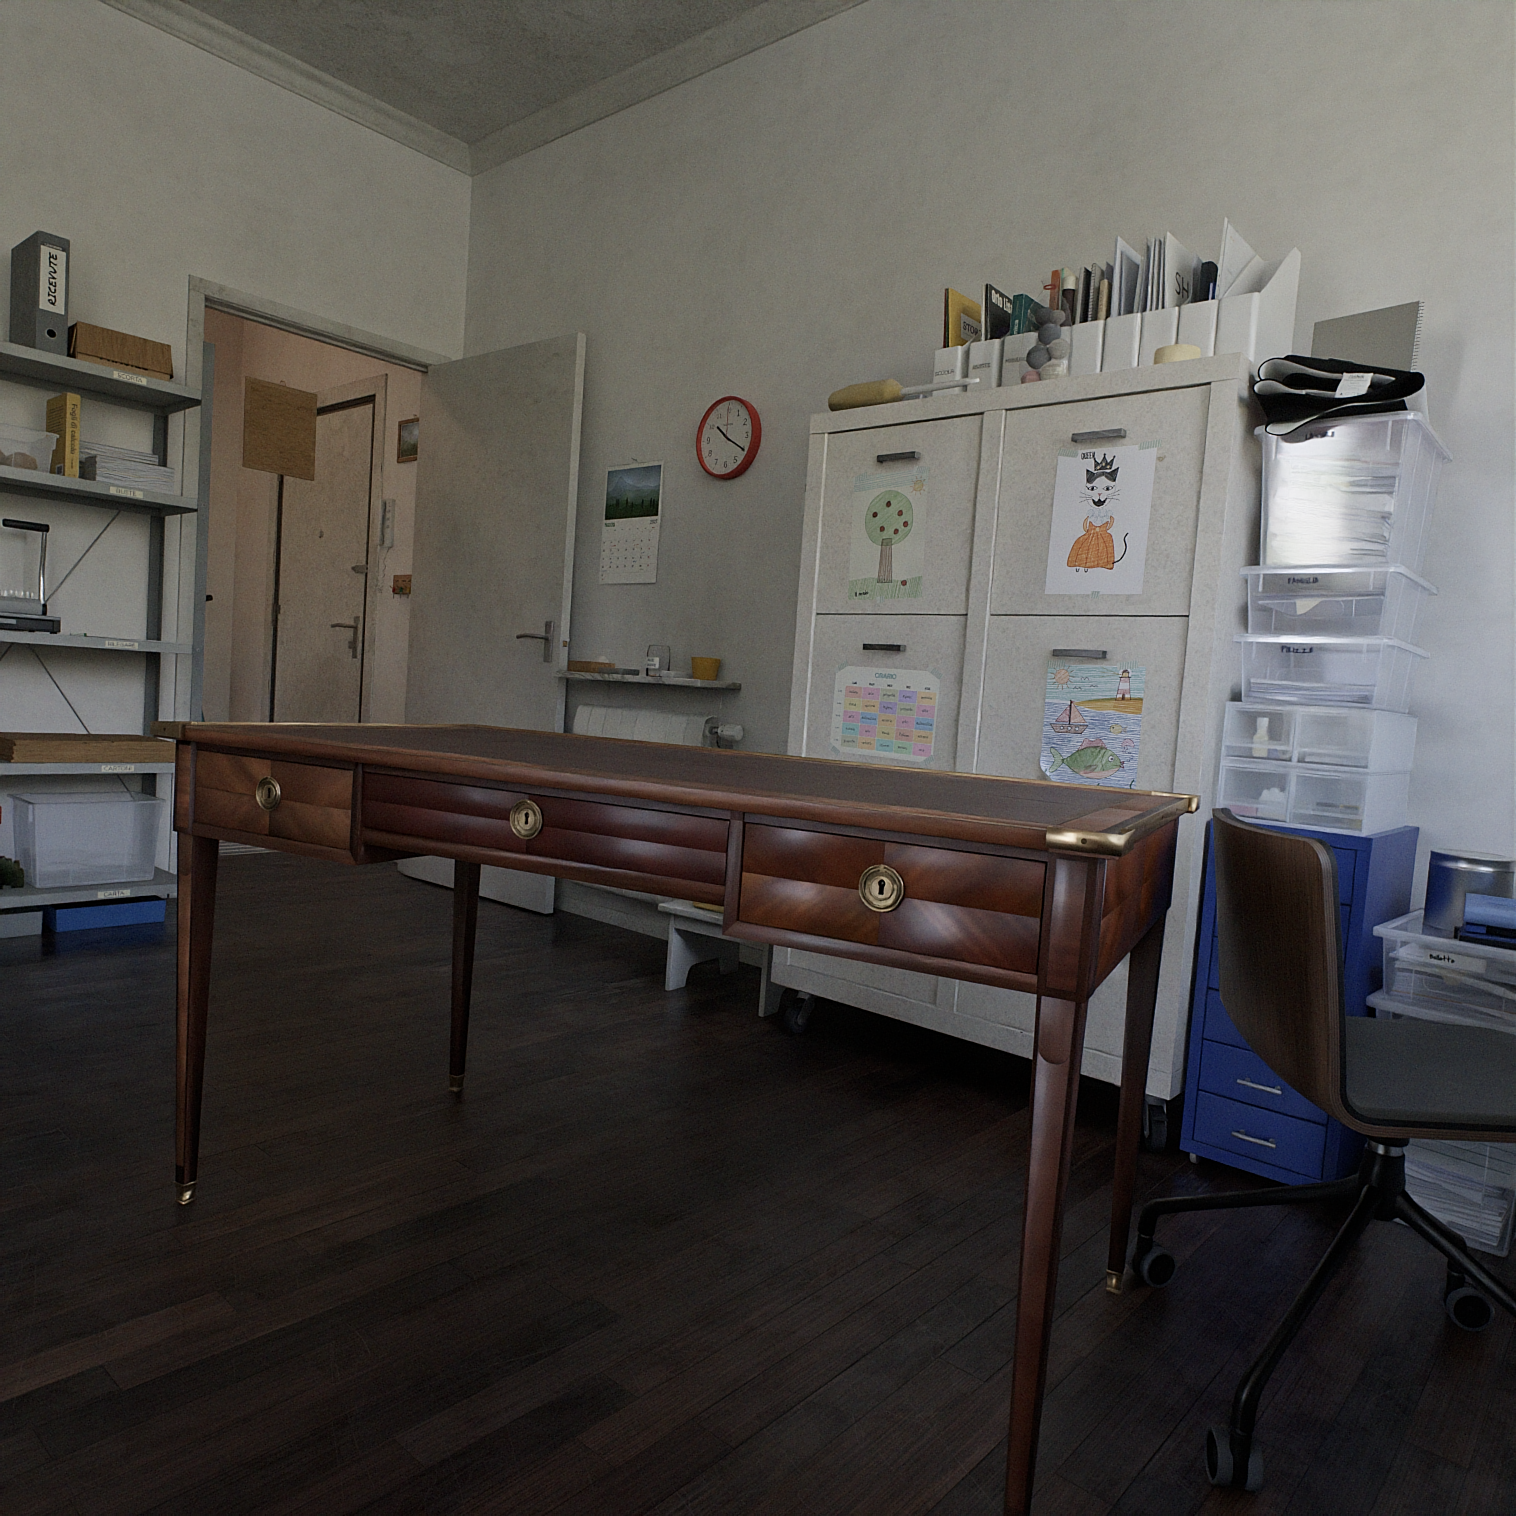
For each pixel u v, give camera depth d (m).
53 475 3.133
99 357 3.283
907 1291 1.614
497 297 4.376
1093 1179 2.049
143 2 3.512
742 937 1.216
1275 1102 2.045
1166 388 2.129
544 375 3.962
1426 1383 1.474
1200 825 2.111
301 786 1.545
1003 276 2.895
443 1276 1.568
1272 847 1.296
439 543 4.376
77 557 3.545
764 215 3.445
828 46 3.276
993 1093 2.470
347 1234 1.665
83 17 3.416
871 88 3.173
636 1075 2.427
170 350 3.420
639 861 1.281
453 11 3.510
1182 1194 2.011
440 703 4.379
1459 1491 1.267
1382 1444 1.341
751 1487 1.194
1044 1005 1.066
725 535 3.560
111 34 3.478
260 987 2.882
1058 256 2.792
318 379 5.346
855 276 3.213
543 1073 2.399
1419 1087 1.326
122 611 3.660
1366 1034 1.530
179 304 3.703
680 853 1.254
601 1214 1.783
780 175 3.401
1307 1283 1.318
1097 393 2.215
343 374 5.186
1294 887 1.255
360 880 4.404
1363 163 2.332
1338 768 1.979
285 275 3.960
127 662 3.687
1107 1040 2.216
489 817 1.386
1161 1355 1.497
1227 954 1.524
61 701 3.550
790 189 3.375
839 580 2.658
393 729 1.971
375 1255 1.611
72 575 3.539
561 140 4.107
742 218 3.506
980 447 2.402
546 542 3.962
